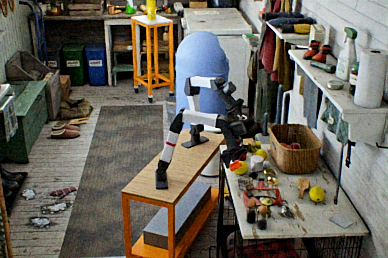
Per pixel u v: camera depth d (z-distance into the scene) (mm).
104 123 5092
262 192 2663
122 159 4367
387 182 2166
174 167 3026
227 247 3194
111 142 4680
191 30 4846
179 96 4349
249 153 3080
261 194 2644
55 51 5917
